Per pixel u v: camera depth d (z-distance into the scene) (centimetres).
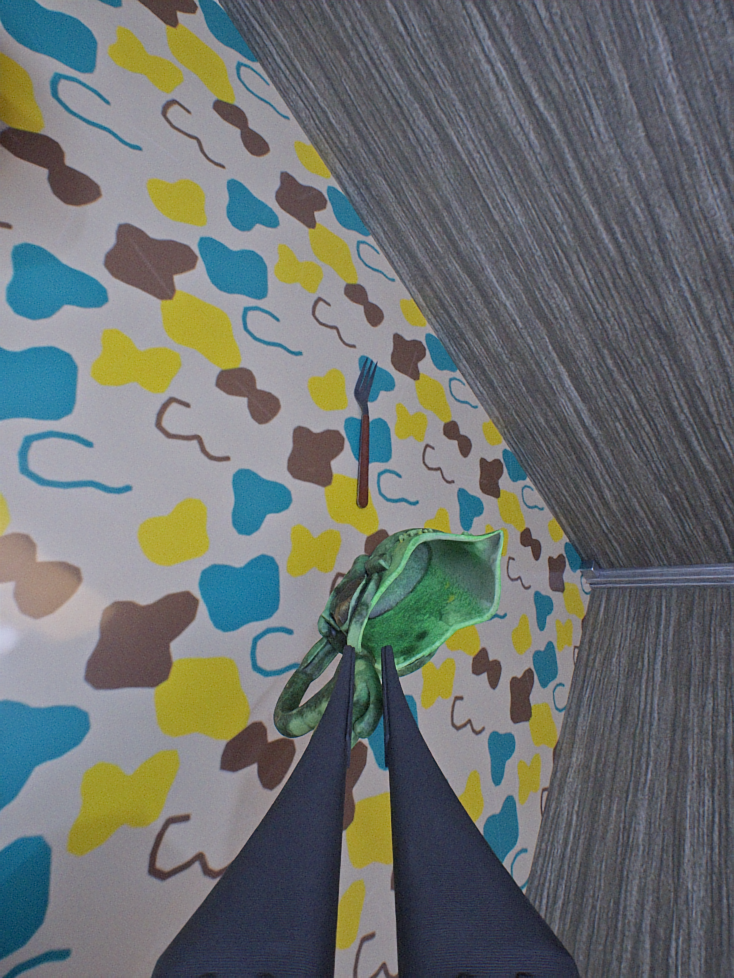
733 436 56.4
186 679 34.9
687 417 57.7
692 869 48.1
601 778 60.4
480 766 55.3
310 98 54.6
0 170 33.5
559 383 63.6
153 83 44.1
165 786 32.4
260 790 36.9
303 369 49.4
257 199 50.0
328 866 9.0
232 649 37.8
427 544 25.4
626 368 57.4
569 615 78.6
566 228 50.3
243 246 47.4
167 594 35.2
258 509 42.1
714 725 56.9
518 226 52.6
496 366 66.9
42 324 33.3
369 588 19.2
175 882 31.6
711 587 71.2
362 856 41.9
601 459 68.7
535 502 78.8
